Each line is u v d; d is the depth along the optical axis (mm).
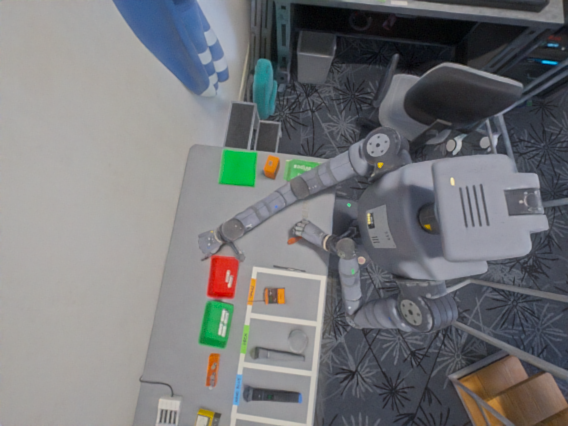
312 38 1687
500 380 1481
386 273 1661
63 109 490
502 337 1582
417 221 495
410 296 531
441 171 354
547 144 1804
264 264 959
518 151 1798
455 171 341
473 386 1477
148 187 814
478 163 325
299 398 847
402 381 1545
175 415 853
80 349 611
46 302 505
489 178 316
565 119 1837
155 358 905
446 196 347
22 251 447
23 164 430
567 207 1722
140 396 884
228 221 680
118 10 593
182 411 874
